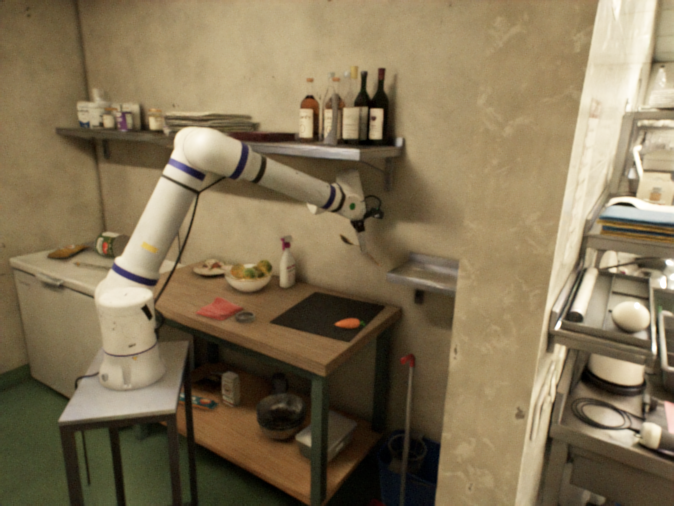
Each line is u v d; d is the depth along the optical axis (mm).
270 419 2317
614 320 840
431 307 2097
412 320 2166
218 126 2225
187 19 2506
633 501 1318
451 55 1809
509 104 735
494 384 854
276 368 2740
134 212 3155
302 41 2154
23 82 2806
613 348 814
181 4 2505
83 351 2613
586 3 655
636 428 1265
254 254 2630
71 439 1333
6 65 2722
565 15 670
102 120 2793
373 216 2032
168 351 1701
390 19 1908
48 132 2964
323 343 1802
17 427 2639
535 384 848
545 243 752
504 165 759
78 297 2509
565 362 1550
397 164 2032
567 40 676
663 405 1439
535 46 699
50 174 3015
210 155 1461
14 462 2381
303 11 2117
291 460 2113
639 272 2049
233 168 1516
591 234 1184
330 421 2234
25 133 2858
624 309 824
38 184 2966
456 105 1840
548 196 734
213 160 1473
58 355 2790
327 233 2320
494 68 735
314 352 1731
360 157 1703
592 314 922
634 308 817
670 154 2341
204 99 2571
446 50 1815
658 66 6205
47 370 2917
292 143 1972
